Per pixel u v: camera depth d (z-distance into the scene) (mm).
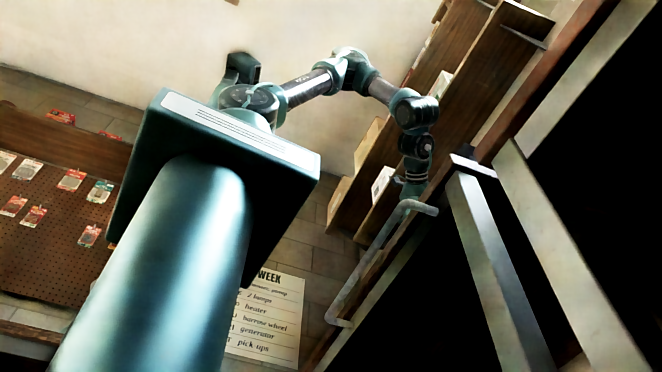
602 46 419
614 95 475
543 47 1508
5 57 2828
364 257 825
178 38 2713
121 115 2907
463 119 1788
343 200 2503
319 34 2666
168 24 2664
